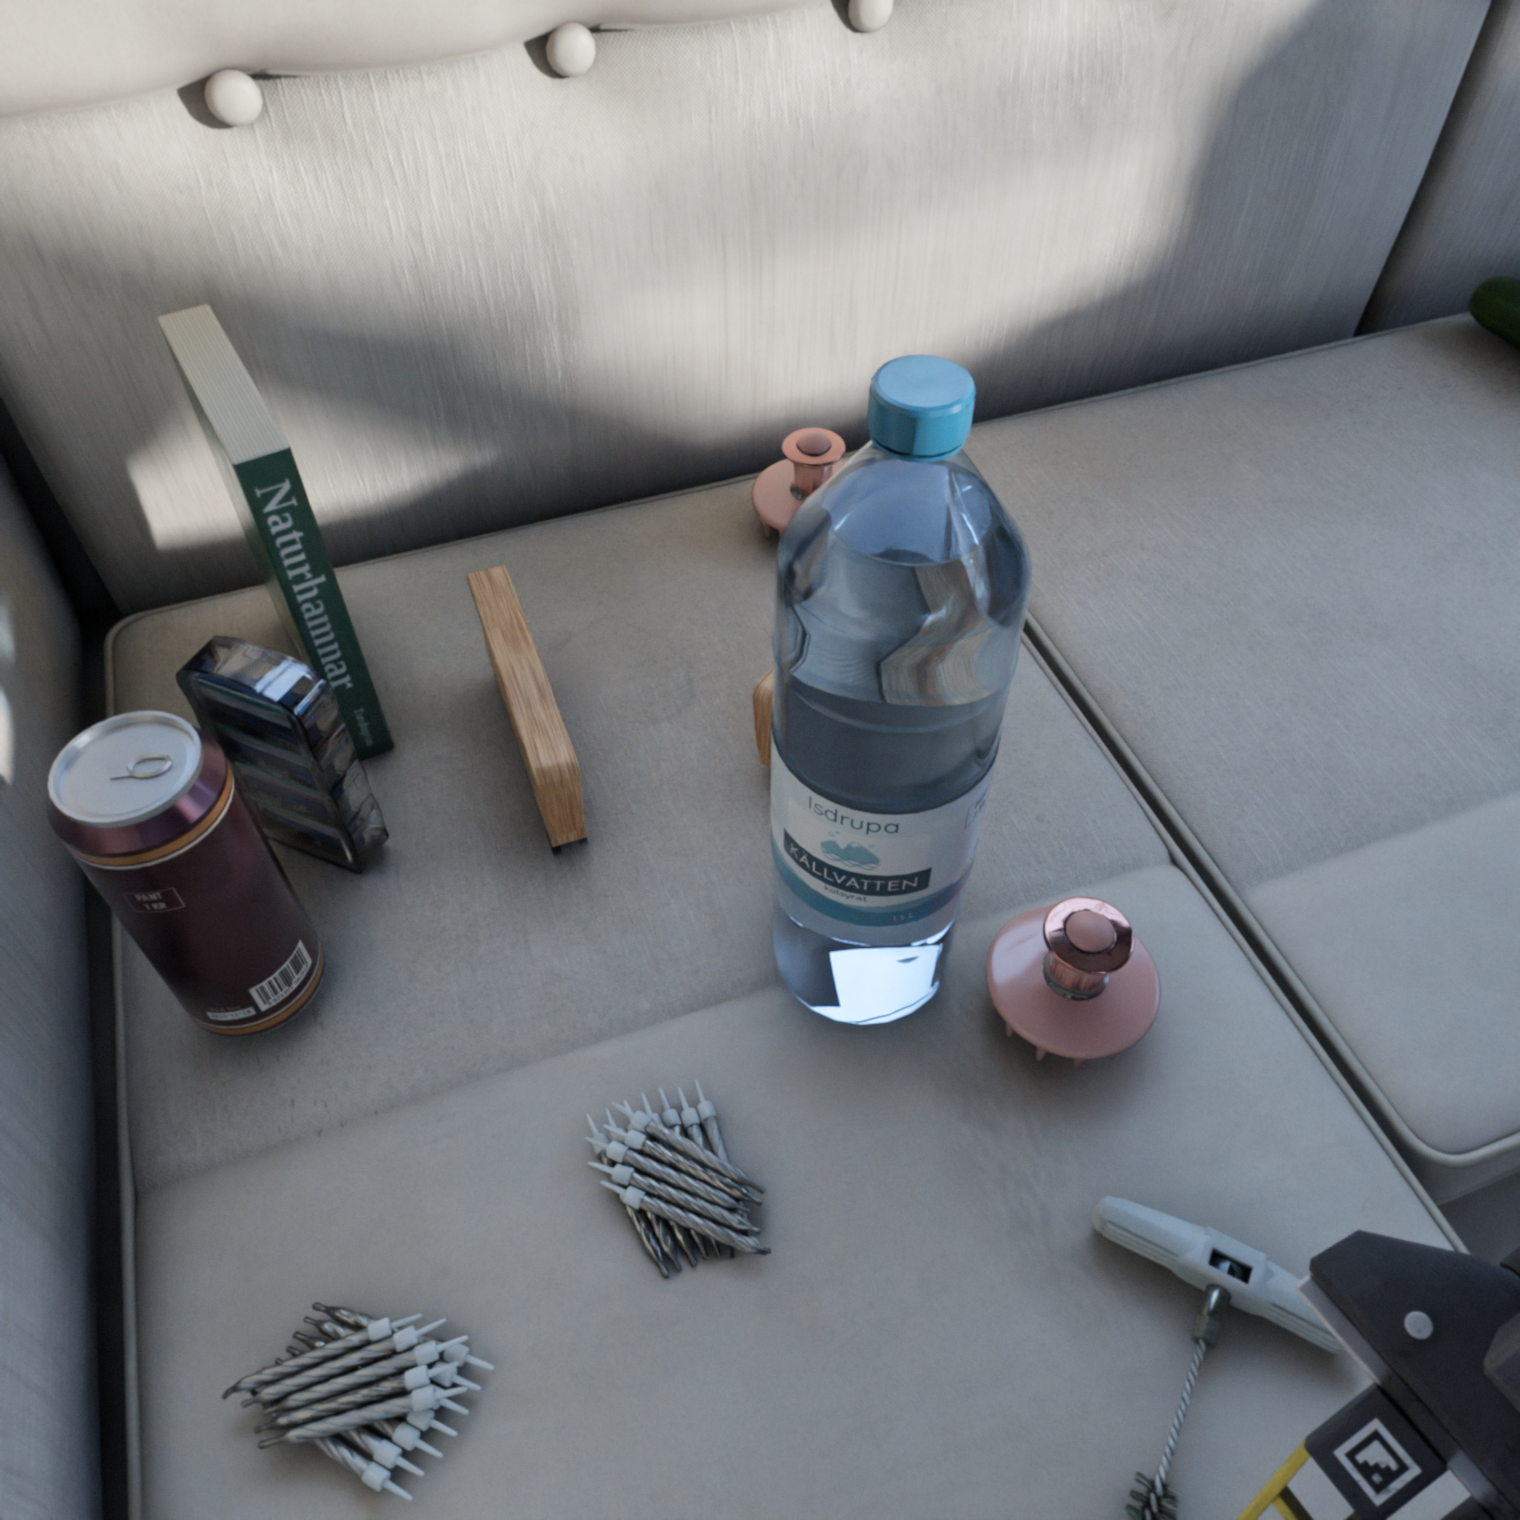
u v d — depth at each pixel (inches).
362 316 28.31
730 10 26.50
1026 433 35.40
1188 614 30.38
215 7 23.14
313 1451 18.67
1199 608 30.49
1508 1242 25.55
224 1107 22.39
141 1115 22.43
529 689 24.54
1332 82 32.86
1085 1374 19.24
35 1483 17.25
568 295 29.49
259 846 20.34
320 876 25.41
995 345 35.09
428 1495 18.25
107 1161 24.68
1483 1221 25.83
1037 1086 22.38
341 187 26.50
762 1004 23.65
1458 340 38.29
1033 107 30.47
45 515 32.37
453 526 33.67
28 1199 19.27
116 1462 21.25
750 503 33.42
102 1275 23.26
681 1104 22.23
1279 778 27.19
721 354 32.30
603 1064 22.85
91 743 19.01
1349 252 37.50
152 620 30.72
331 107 25.54
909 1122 21.94
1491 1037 23.13
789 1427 18.80
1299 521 32.65
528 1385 19.16
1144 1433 18.68
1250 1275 19.40
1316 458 34.39
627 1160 20.99
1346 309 39.55
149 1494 18.59
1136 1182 21.24
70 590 34.19
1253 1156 21.60
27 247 25.22
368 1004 23.55
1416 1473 10.90
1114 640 29.94
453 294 28.62
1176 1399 18.97
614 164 28.01
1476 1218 25.87
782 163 29.21
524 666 24.84
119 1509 20.80
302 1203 21.21
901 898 19.64
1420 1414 11.39
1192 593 30.84
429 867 25.52
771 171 29.25
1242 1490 18.16
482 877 25.40
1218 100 32.10
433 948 24.31
